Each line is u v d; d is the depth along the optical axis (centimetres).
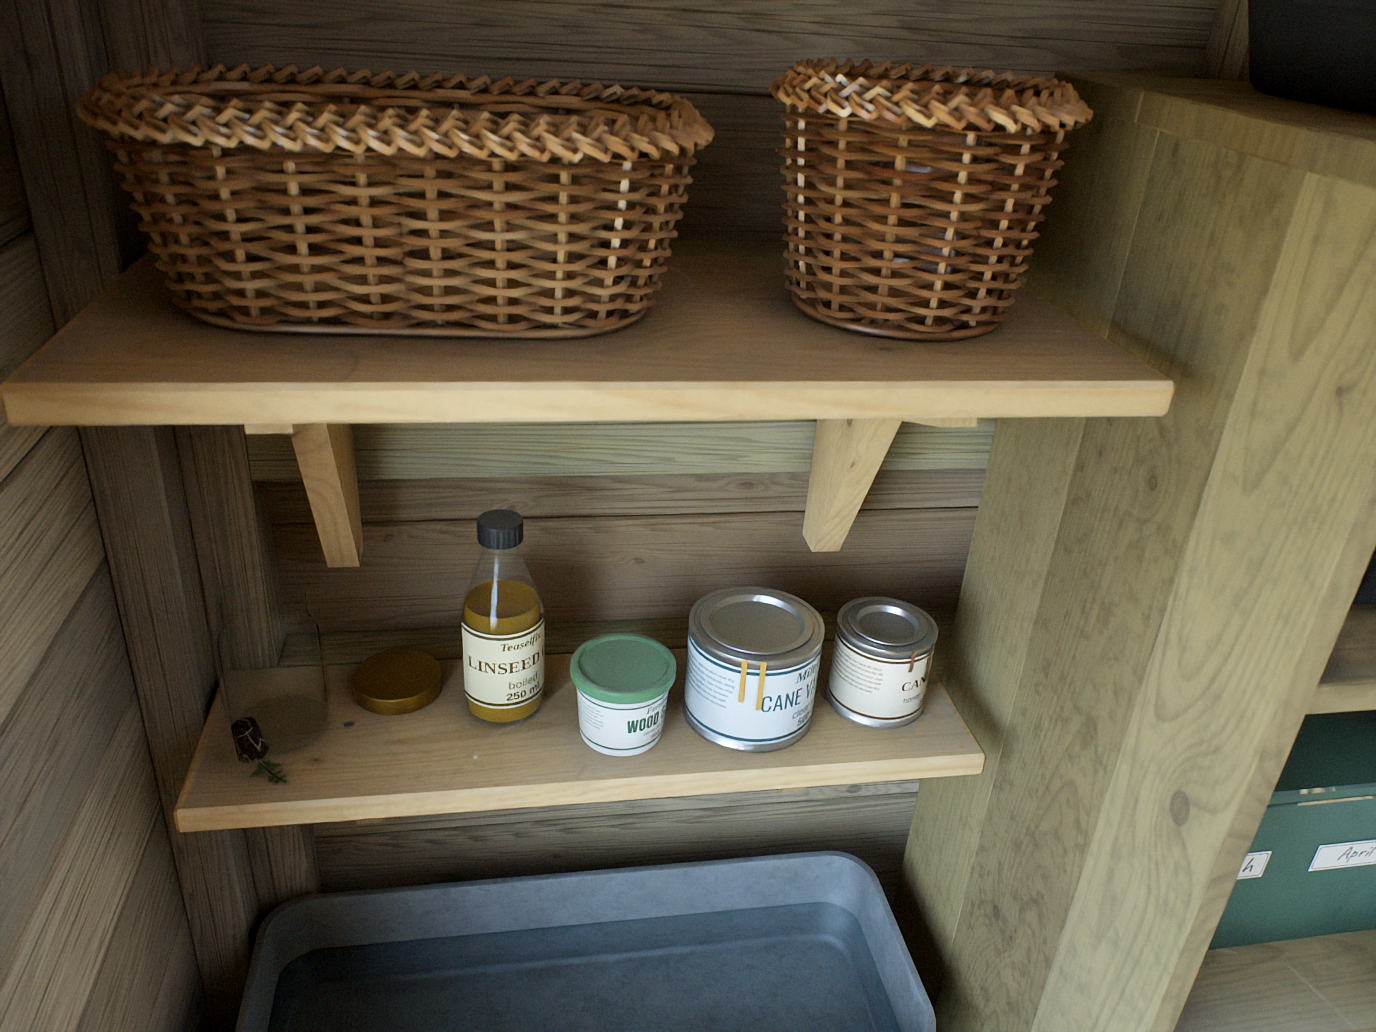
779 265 72.6
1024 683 80.8
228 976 92.2
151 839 80.2
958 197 54.6
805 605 80.9
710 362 54.3
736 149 75.4
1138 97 62.9
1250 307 55.8
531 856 103.8
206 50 67.0
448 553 86.6
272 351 51.7
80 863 66.7
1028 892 81.0
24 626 59.7
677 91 73.4
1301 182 52.0
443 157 63.6
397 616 88.6
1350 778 71.9
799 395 52.6
